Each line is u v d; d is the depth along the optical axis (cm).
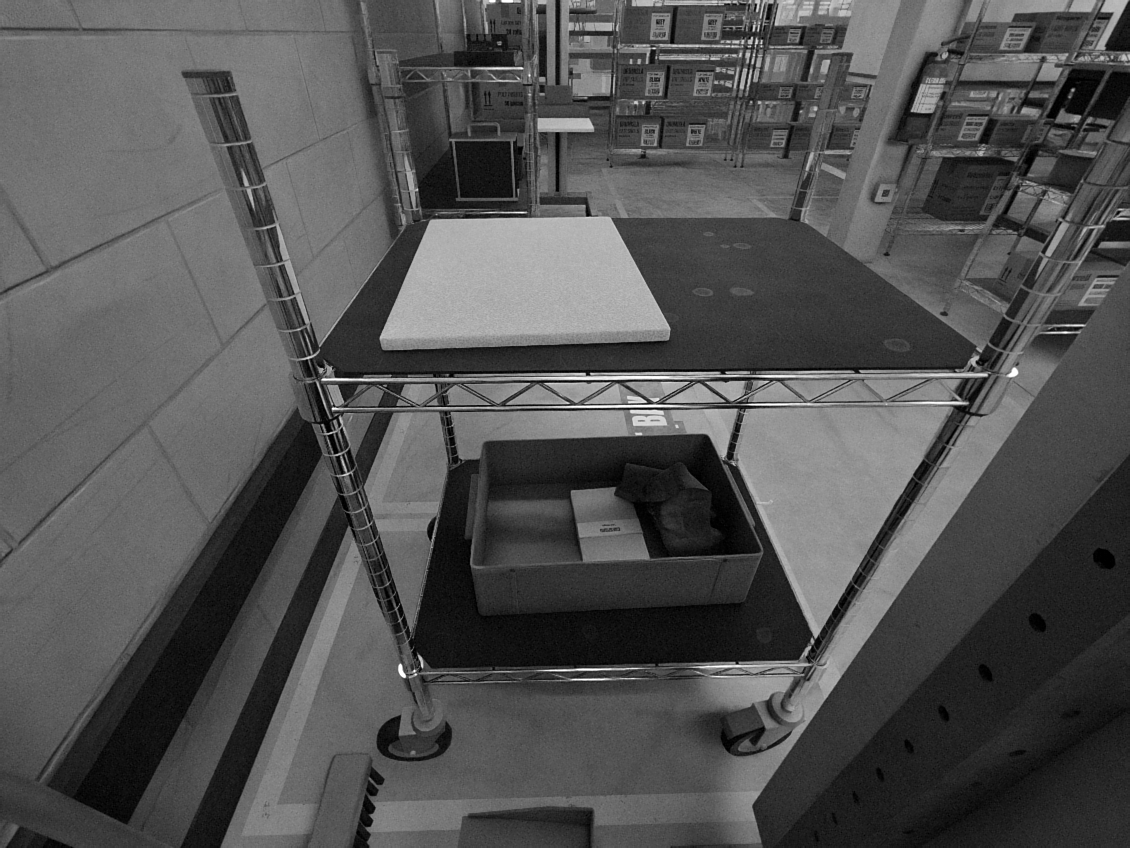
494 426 165.1
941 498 140.4
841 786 42.8
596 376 42.4
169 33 71.5
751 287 56.7
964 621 37.2
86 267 58.2
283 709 95.9
